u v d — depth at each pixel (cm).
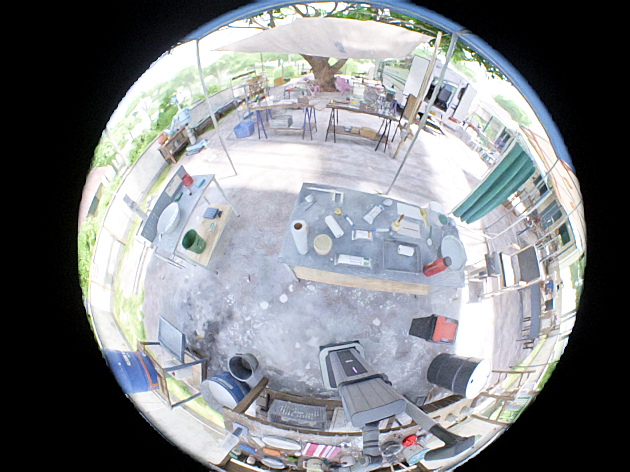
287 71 757.5
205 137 299.2
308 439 42.8
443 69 48.2
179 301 137.9
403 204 123.8
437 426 17.1
